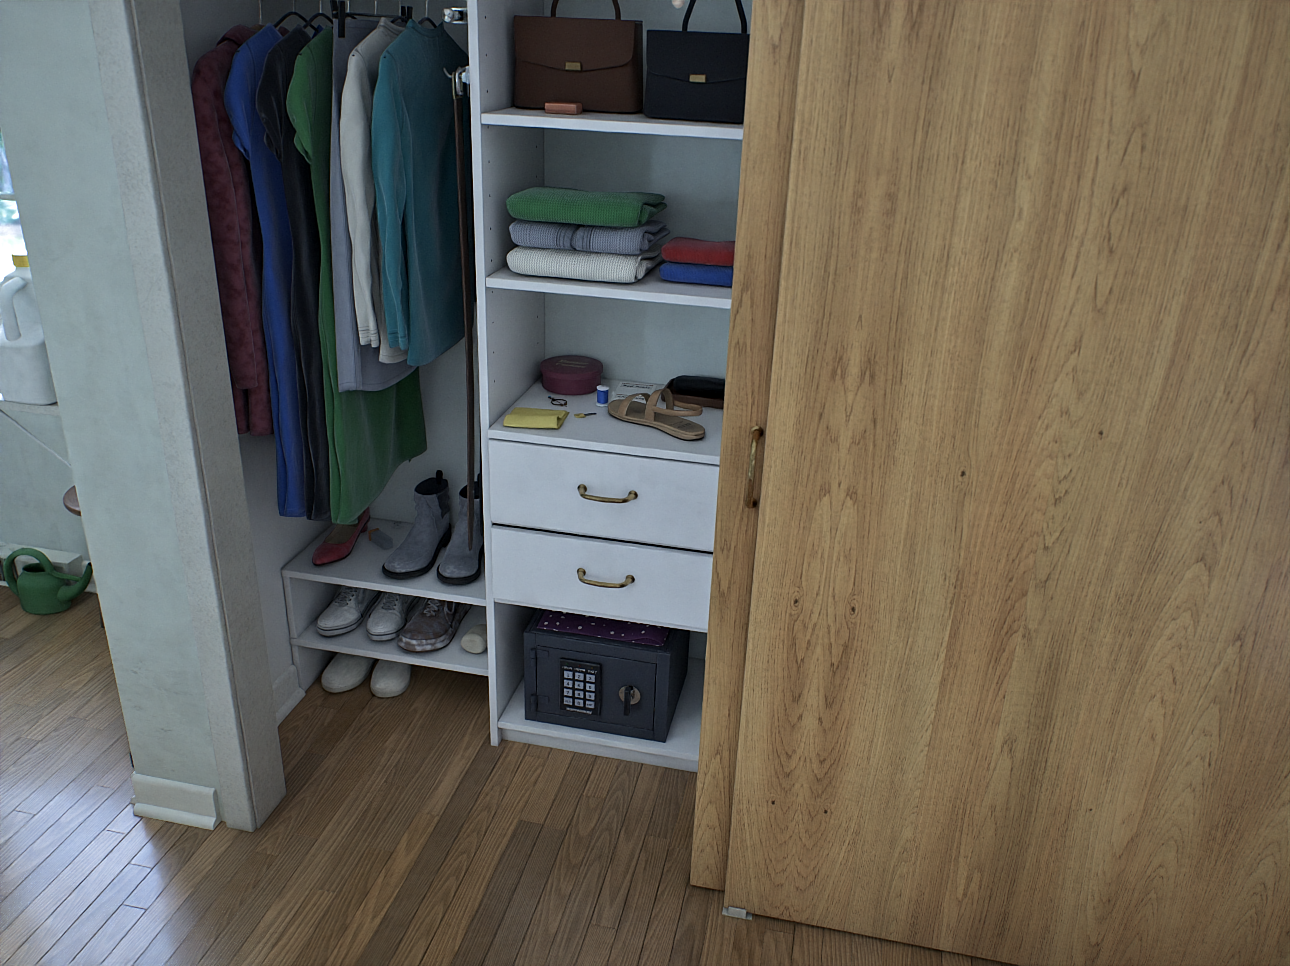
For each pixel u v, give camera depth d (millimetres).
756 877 2012
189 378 1810
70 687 2660
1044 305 1478
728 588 1820
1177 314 1445
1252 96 1323
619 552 2200
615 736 2444
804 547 1709
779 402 1619
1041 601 1658
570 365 2404
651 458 2103
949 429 1578
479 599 2432
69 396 1882
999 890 1902
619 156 2284
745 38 1830
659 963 1949
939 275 1492
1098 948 1906
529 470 2168
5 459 2995
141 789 2240
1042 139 1393
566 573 2249
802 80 1427
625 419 2224
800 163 1471
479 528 2588
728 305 1958
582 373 2354
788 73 1468
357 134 1835
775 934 2021
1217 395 1476
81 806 2270
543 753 2492
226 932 1976
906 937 1992
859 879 1960
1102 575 1619
